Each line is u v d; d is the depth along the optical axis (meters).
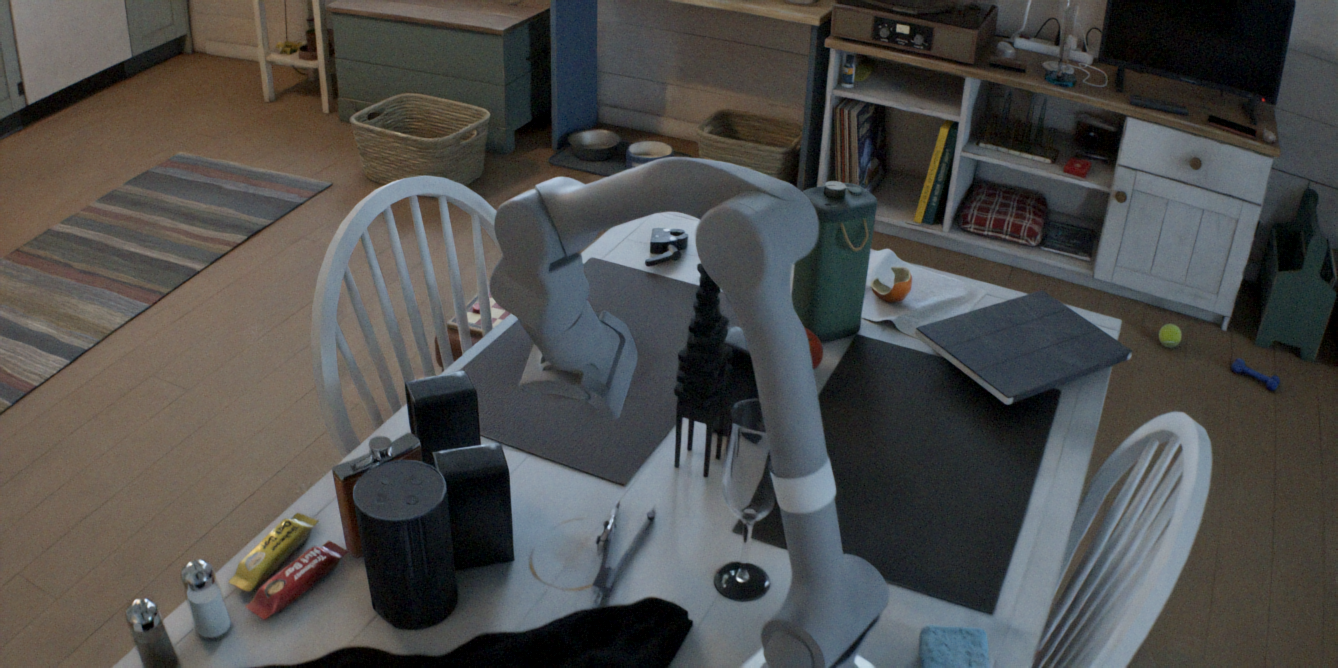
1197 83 2.908
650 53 3.946
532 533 1.233
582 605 1.145
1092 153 3.177
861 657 1.087
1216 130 2.766
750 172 0.848
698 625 1.124
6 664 1.960
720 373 1.242
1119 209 3.022
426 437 1.237
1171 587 1.030
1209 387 2.808
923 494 1.290
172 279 3.182
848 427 1.395
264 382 2.767
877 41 3.124
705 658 1.087
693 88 3.945
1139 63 2.950
